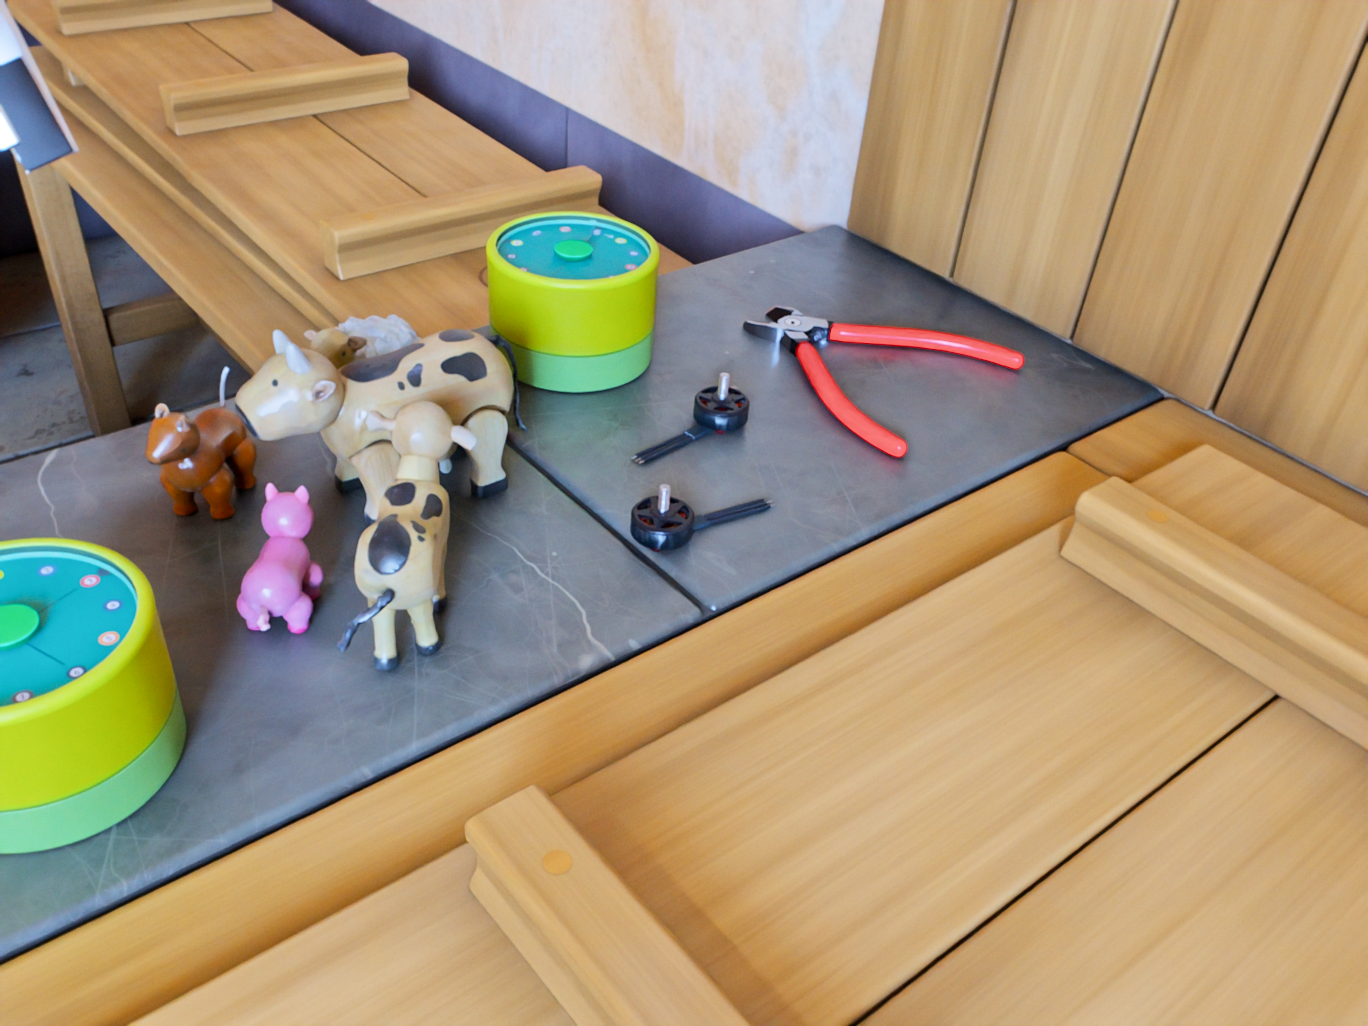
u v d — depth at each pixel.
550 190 0.861
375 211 0.808
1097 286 0.679
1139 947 0.375
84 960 0.364
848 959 0.365
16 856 0.391
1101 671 0.472
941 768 0.427
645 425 0.615
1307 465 0.633
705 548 0.539
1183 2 0.585
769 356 0.679
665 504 0.529
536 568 0.521
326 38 1.200
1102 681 0.468
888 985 0.359
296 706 0.450
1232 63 0.577
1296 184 0.575
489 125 1.144
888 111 0.750
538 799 0.362
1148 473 0.610
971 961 0.367
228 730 0.438
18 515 0.526
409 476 0.463
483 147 1.002
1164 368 0.664
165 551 0.514
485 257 0.841
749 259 0.775
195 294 0.906
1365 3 0.525
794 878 0.387
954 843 0.402
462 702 0.457
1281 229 0.588
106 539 0.517
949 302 0.746
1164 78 0.606
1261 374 0.622
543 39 1.027
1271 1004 0.363
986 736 0.441
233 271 0.934
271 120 1.016
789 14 0.801
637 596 0.511
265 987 0.345
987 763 0.431
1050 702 0.457
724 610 0.514
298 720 0.444
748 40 0.839
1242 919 0.386
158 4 1.191
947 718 0.447
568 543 0.536
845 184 0.816
